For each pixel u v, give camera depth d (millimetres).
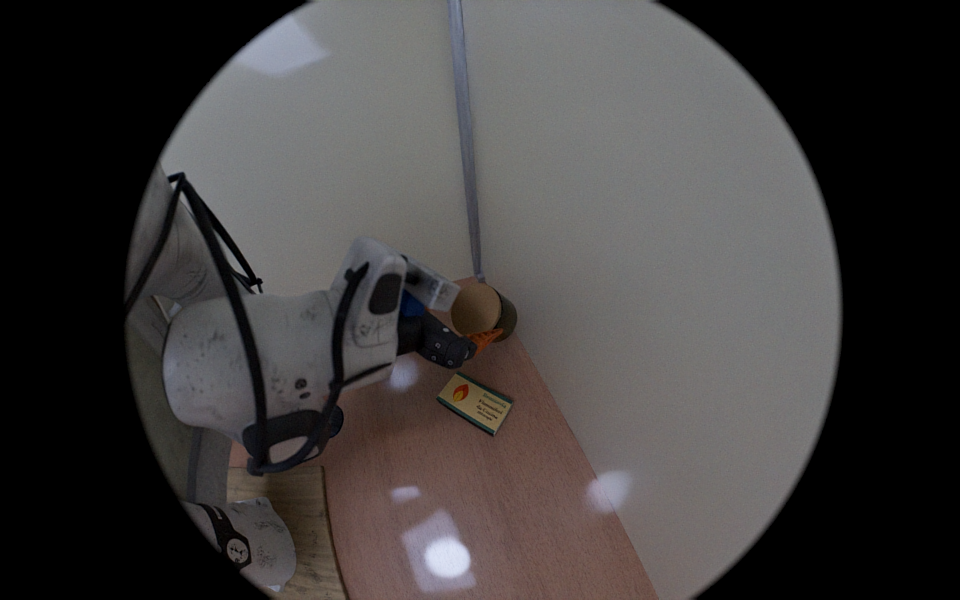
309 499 194
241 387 68
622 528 167
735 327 64
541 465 257
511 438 291
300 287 412
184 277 60
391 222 408
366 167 313
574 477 238
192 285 71
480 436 296
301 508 179
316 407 129
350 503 210
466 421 314
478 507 220
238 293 62
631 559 126
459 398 322
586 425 243
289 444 102
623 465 173
